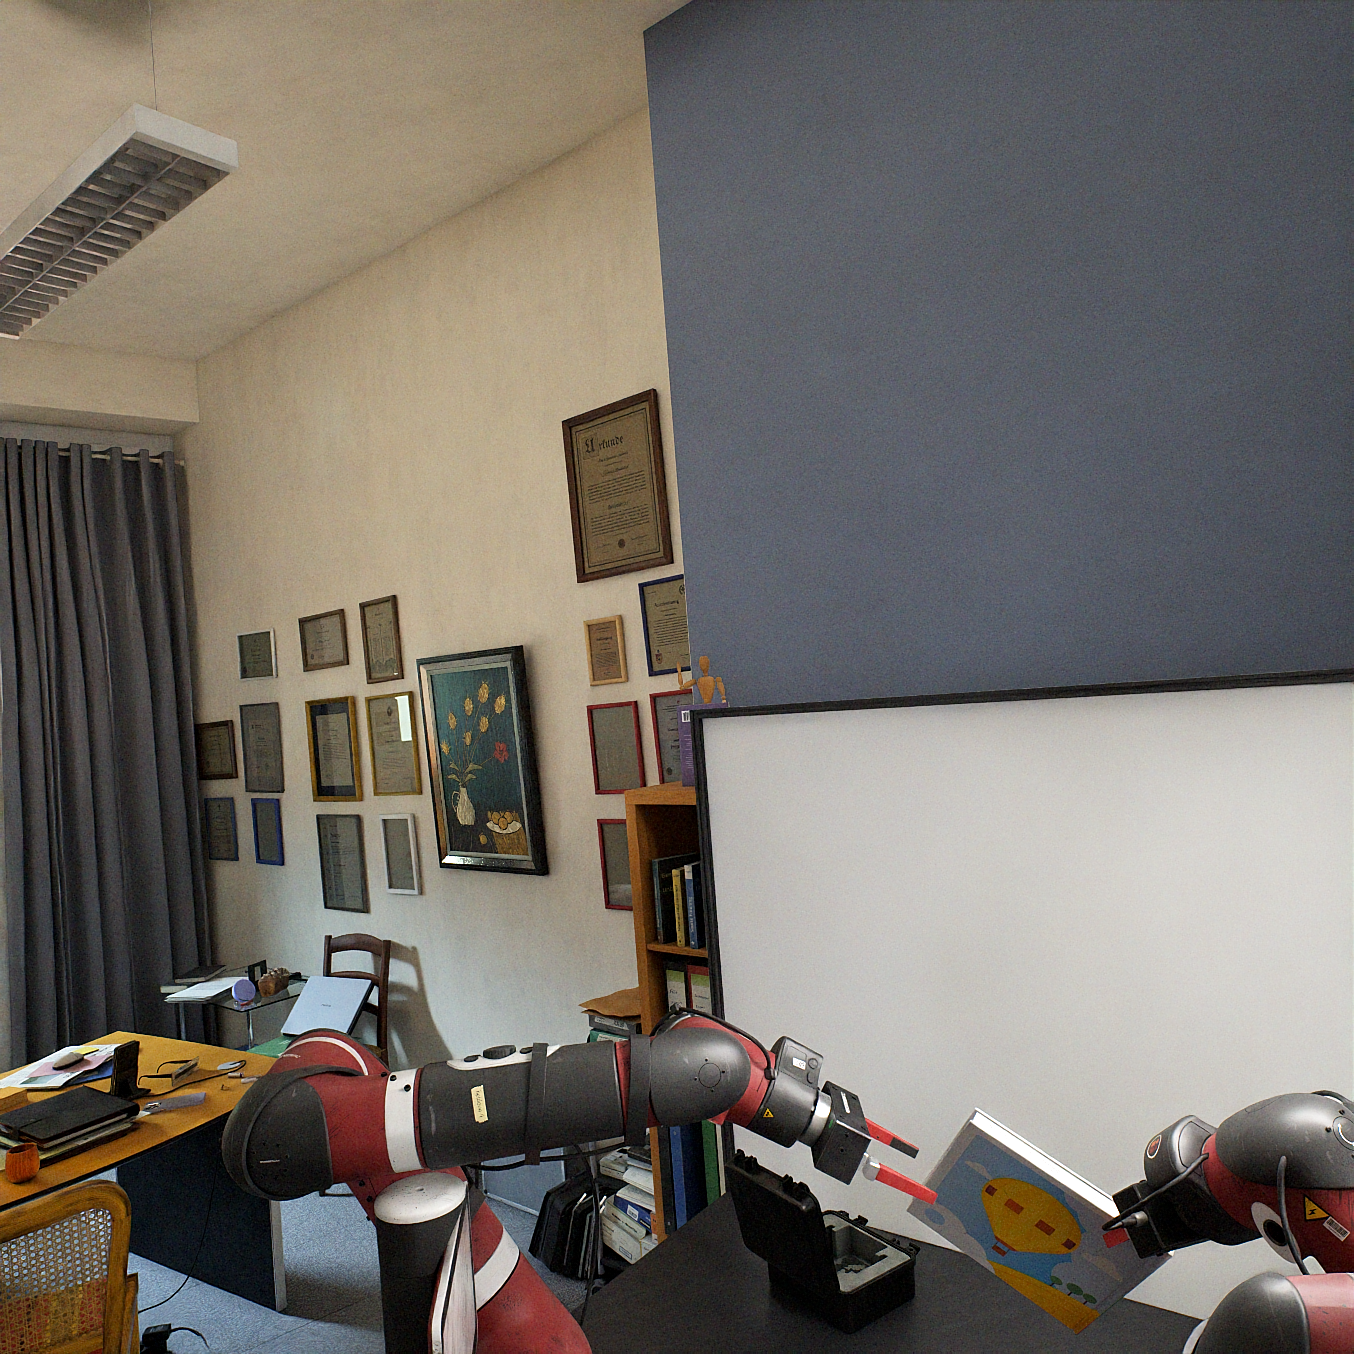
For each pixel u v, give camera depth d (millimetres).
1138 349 2186
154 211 2248
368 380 4465
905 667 2556
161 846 5296
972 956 1863
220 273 4422
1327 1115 794
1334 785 1518
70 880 5135
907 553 2542
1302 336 1995
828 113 2641
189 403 5420
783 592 2779
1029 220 2323
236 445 5206
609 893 3637
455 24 2933
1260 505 2050
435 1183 948
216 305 4753
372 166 3655
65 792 5144
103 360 5178
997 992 1837
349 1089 941
